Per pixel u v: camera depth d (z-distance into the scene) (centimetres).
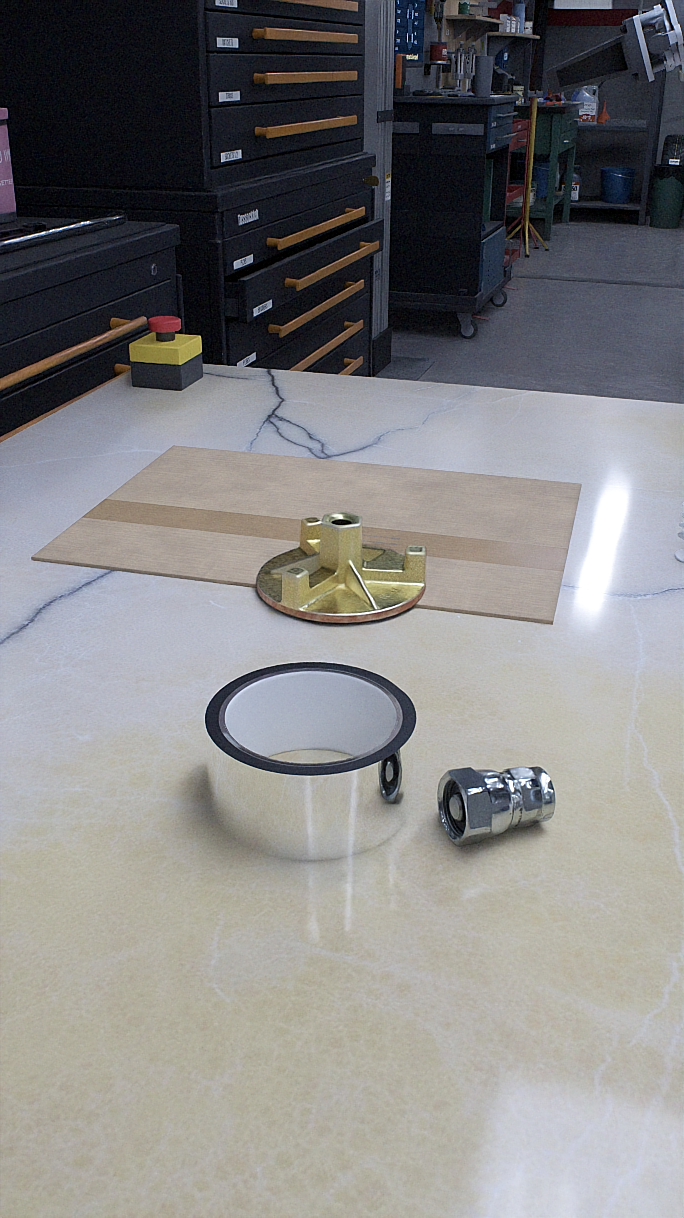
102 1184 39.8
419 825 58.9
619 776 62.9
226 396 132.6
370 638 77.7
